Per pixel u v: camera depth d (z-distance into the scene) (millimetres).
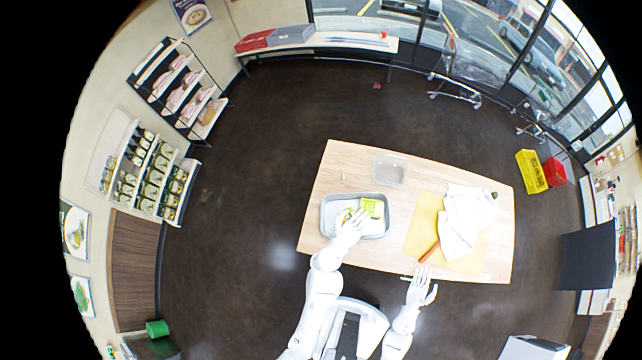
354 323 985
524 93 1653
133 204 852
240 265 1531
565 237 1399
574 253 1129
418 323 1381
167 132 1363
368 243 808
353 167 906
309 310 508
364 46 1620
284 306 1436
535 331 1167
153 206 1164
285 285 1491
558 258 1427
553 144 1974
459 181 884
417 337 1340
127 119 640
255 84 2216
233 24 1472
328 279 515
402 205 852
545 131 2005
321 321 518
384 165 908
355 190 874
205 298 1413
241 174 1787
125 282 755
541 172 1632
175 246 1558
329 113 1977
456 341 1296
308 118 1963
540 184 1739
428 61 2011
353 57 2258
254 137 1915
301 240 813
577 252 1068
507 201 852
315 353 1005
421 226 823
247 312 1404
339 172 899
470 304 1400
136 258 1033
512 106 2034
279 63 2354
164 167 1250
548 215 1611
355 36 1711
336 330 1003
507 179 1752
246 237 1605
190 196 1732
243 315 1392
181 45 891
